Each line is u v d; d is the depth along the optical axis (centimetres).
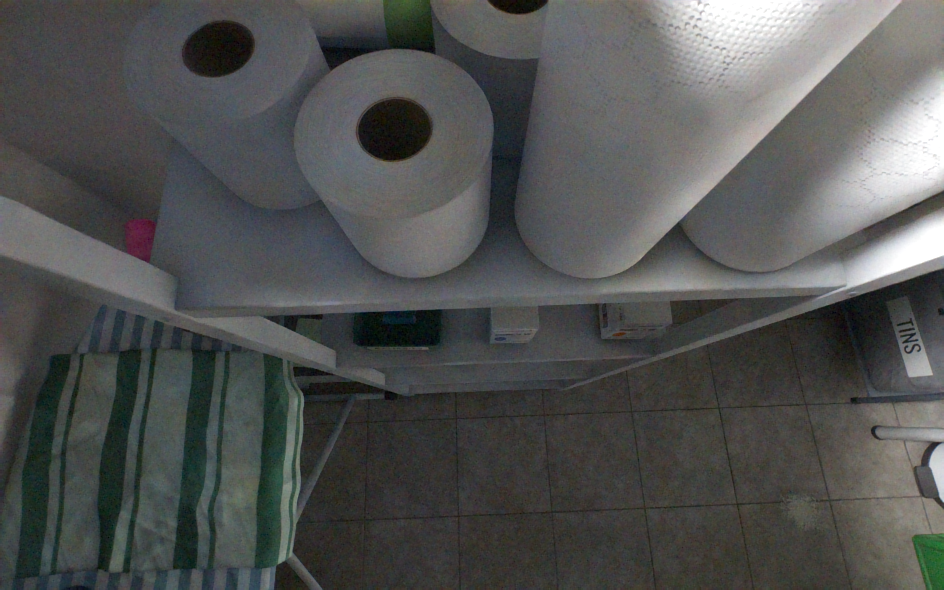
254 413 59.1
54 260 22.0
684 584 130.0
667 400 145.4
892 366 133.3
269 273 31.4
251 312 32.0
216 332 37.2
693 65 12.8
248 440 57.9
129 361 61.3
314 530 134.1
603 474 138.8
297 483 58.9
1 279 58.7
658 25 12.2
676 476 138.6
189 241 32.1
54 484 56.7
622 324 56.5
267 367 60.7
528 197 26.8
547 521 134.9
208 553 54.2
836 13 10.9
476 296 30.9
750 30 11.4
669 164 17.3
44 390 59.8
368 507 136.0
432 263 29.0
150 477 57.0
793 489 137.5
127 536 54.5
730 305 45.6
